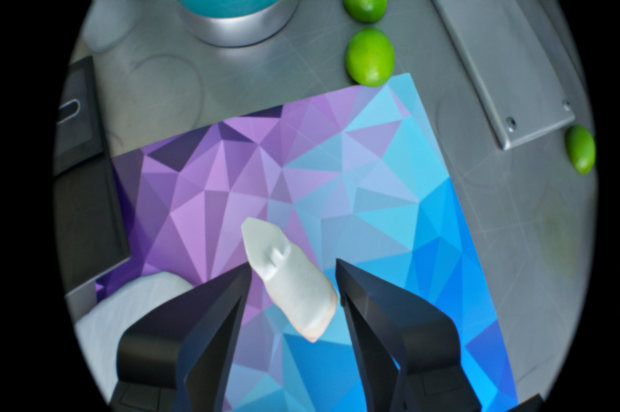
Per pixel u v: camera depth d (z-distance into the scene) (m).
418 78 0.215
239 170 0.170
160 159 0.166
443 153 0.197
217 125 0.178
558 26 0.272
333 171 0.178
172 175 0.164
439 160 0.191
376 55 0.188
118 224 0.135
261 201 0.166
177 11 0.208
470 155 0.200
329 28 0.220
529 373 0.155
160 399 0.055
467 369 0.150
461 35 0.225
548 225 0.191
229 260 0.153
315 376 0.141
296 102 0.190
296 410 0.135
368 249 0.165
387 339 0.079
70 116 0.151
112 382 0.122
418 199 0.180
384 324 0.081
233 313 0.112
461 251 0.172
